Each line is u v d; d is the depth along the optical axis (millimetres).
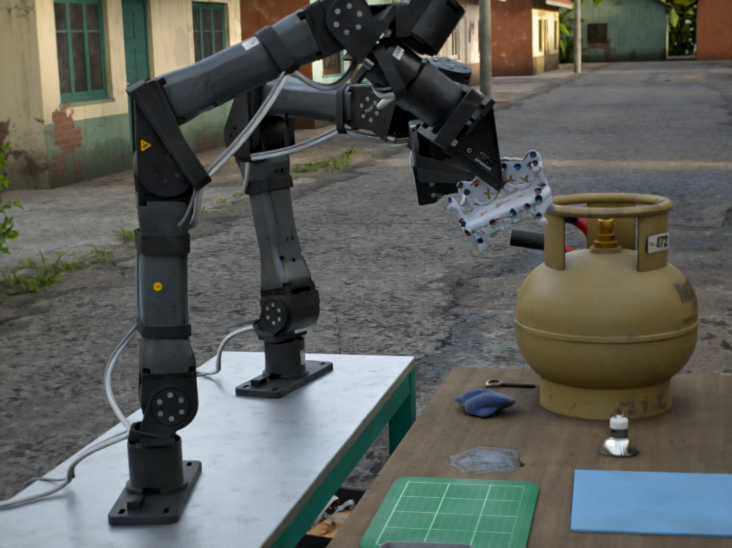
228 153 1385
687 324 1804
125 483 1524
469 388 2007
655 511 1461
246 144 1864
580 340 1772
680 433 1752
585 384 1809
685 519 1434
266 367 1947
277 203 1901
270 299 1904
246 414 1794
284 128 1913
